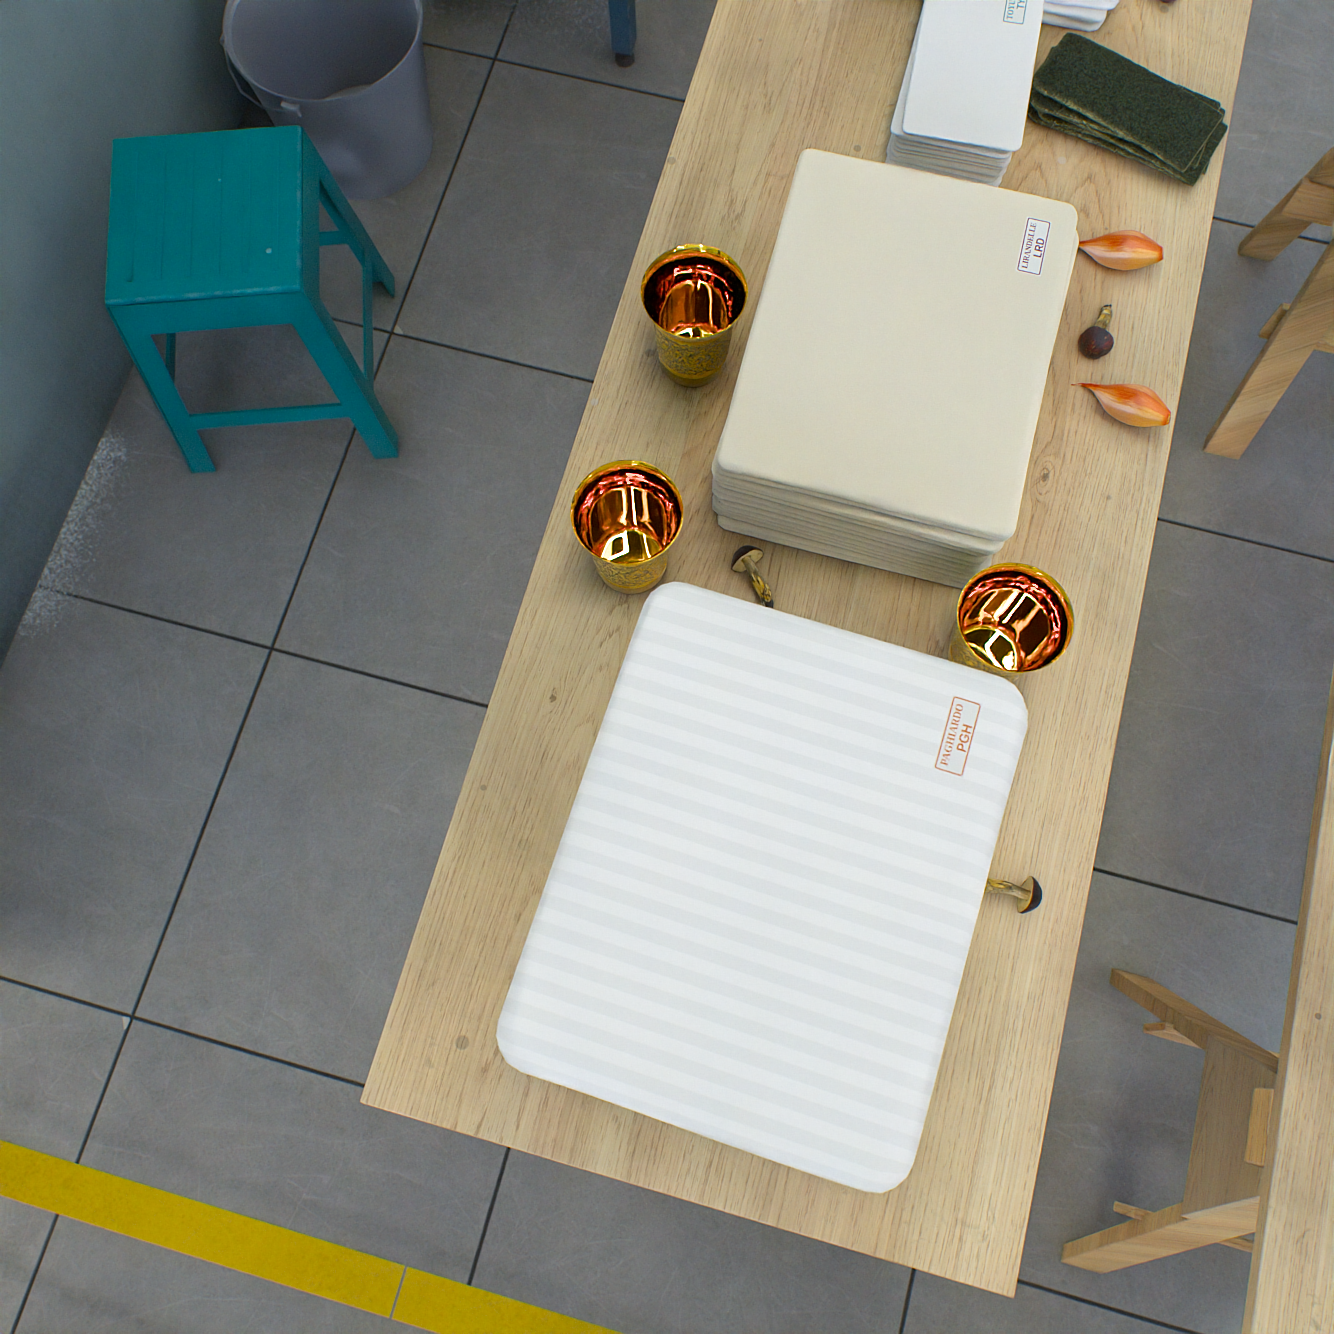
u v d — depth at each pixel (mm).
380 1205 1850
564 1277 1820
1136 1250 1629
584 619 1291
